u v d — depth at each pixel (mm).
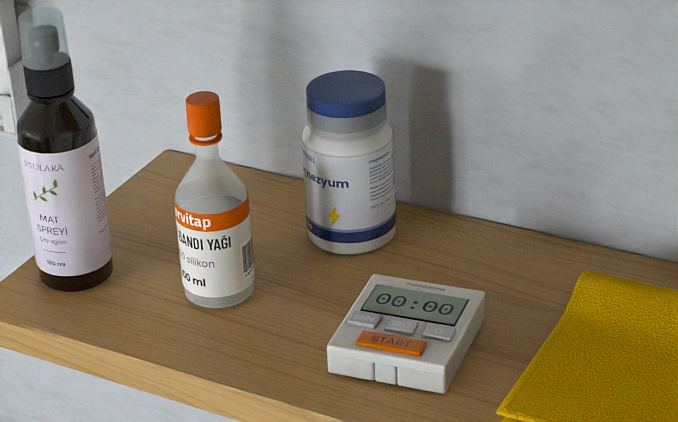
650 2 915
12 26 1167
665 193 966
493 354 921
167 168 1137
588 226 1005
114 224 1080
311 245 1036
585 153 983
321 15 1038
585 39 947
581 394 866
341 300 981
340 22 1033
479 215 1045
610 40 939
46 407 1374
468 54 994
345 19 1030
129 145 1181
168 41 1116
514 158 1011
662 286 962
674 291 920
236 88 1103
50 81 951
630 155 967
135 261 1039
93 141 975
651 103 944
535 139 997
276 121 1098
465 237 1027
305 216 1066
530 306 958
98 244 1003
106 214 1006
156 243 1055
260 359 938
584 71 957
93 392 1332
